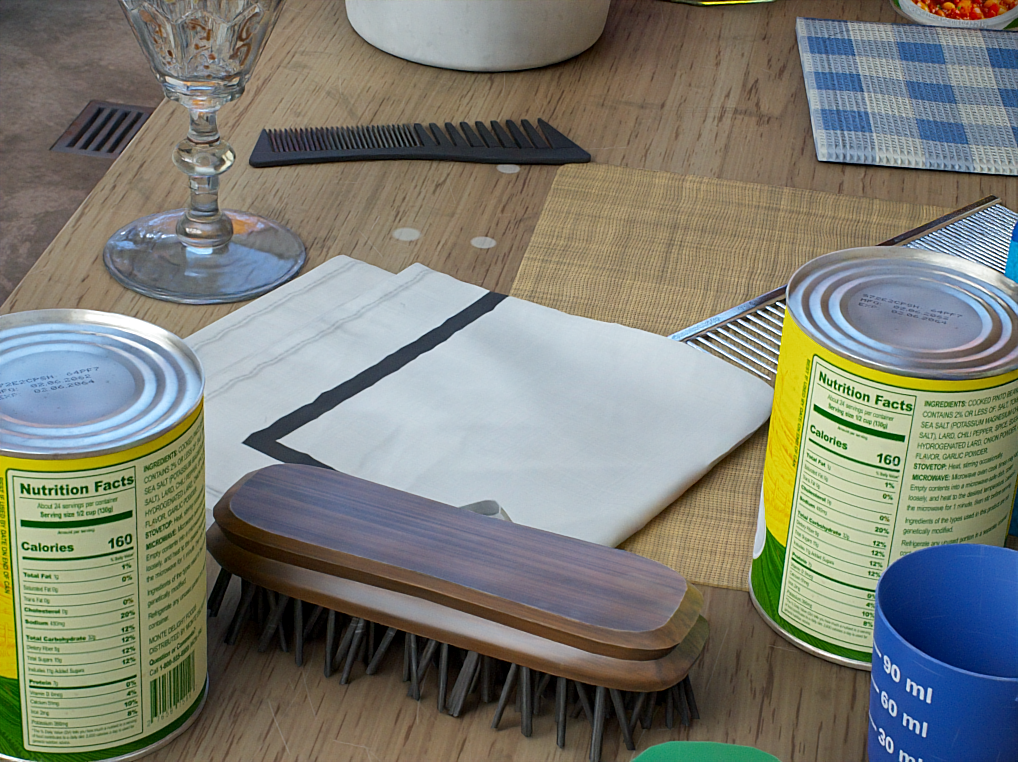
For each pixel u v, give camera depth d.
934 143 1.011
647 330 0.864
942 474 0.659
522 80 1.059
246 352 0.833
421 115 1.020
